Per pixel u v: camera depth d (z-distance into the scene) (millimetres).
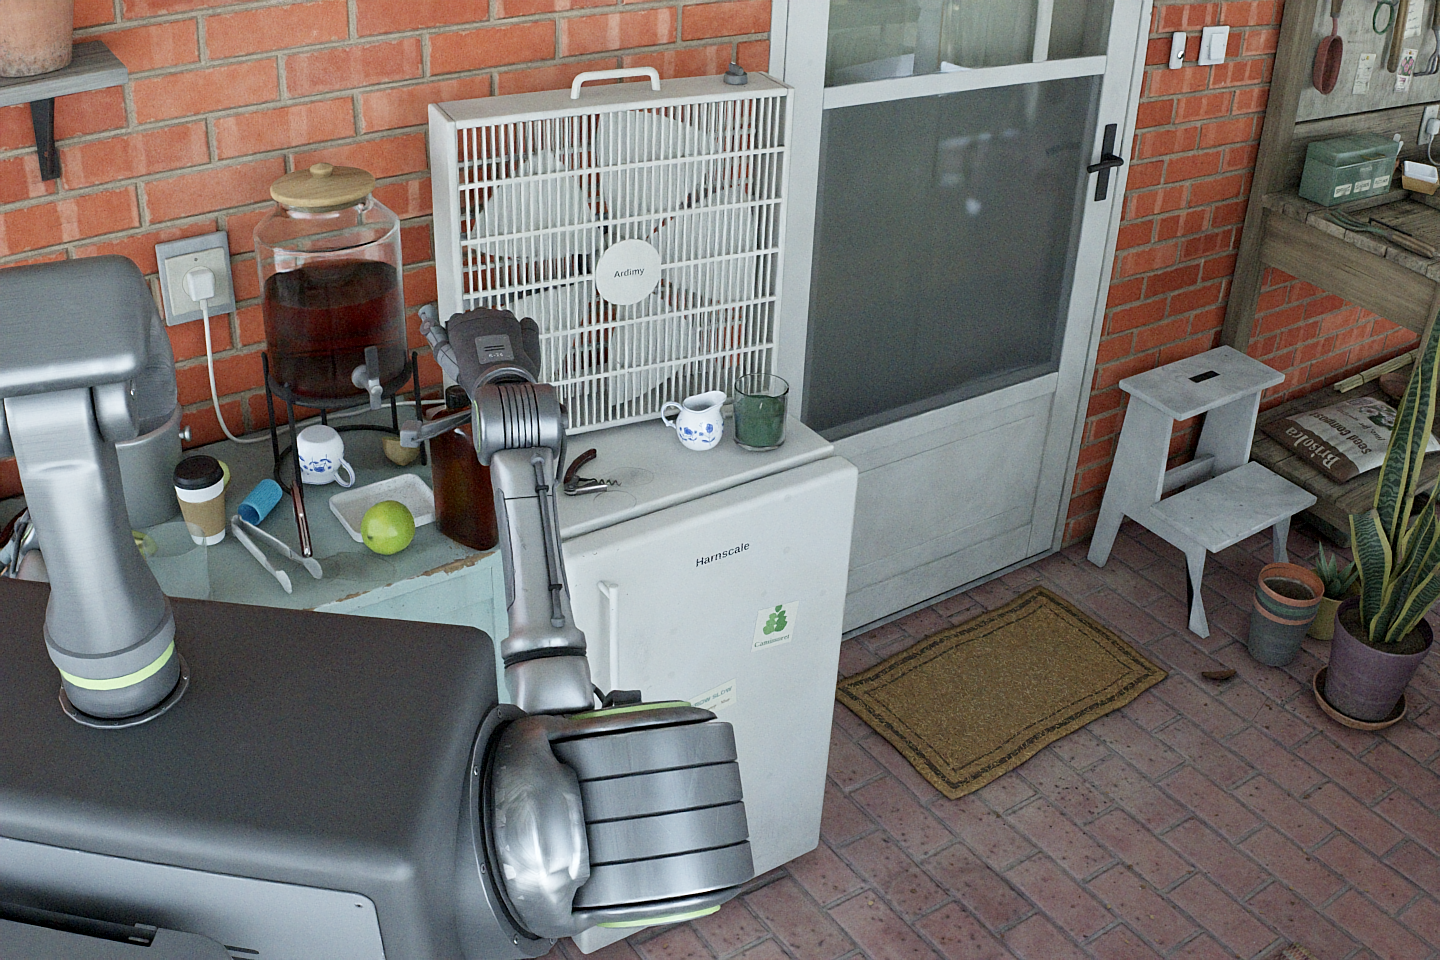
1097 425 3184
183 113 1700
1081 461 3211
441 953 630
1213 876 2403
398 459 1882
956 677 2887
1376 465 3236
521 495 1208
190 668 678
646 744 684
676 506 1889
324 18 1752
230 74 1713
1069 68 2604
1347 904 2334
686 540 1862
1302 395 3719
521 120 1740
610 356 1975
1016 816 2539
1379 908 2325
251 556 1694
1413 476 2670
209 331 1821
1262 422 3460
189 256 1772
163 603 647
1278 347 3523
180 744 628
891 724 2743
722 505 1892
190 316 1820
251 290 1870
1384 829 2501
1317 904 2336
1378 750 2705
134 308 548
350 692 670
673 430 2060
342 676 680
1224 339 3311
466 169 1740
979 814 2542
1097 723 2776
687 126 1851
